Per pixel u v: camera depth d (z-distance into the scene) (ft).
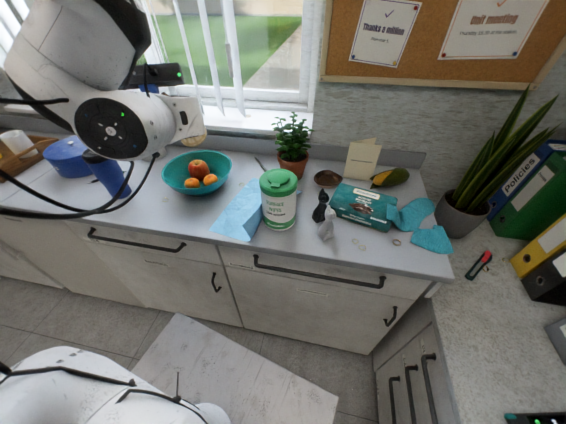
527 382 1.934
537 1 1.950
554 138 2.635
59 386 0.644
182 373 1.801
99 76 0.955
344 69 2.547
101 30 0.859
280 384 1.742
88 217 2.628
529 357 2.056
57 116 0.968
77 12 0.810
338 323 3.328
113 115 0.886
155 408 0.707
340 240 2.346
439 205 2.896
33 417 0.538
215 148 3.589
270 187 2.078
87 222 2.659
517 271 2.605
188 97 1.328
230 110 3.617
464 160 3.000
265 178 2.170
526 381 1.939
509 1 1.978
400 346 3.160
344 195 2.637
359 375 4.070
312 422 1.594
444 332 2.204
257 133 3.222
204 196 2.845
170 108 1.303
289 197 2.142
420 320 2.721
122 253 3.186
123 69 1.009
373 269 2.179
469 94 2.509
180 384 1.753
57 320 4.811
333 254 2.231
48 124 3.948
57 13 0.819
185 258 2.922
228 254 2.650
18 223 3.258
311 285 2.749
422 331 2.688
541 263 2.370
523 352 2.083
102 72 0.952
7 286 5.362
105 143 0.926
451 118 2.700
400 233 2.396
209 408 1.546
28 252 3.948
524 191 2.662
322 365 4.180
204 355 1.883
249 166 3.273
